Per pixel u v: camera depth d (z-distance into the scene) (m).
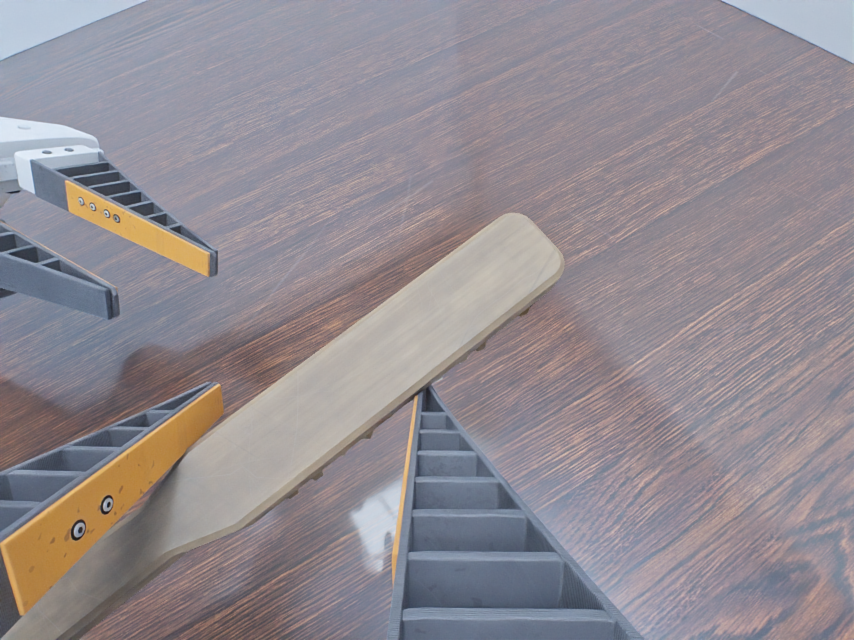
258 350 0.381
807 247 0.368
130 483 0.120
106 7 0.734
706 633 0.252
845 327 0.331
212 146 0.527
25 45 0.716
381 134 0.501
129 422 0.138
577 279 0.379
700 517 0.281
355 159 0.486
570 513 0.292
